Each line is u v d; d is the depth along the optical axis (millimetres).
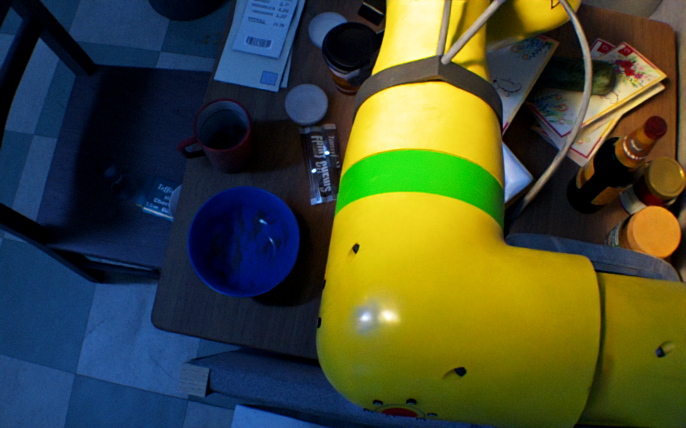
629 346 424
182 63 1932
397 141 482
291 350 982
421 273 431
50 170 1369
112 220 1340
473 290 427
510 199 1001
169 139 1383
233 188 970
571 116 1031
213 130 1049
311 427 938
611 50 1086
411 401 432
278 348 983
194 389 805
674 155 1056
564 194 1039
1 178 1847
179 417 1678
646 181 942
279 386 807
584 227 1025
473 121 497
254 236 1020
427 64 506
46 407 1683
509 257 450
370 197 470
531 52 1045
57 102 1906
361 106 540
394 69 520
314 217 1032
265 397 807
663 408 431
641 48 1106
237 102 978
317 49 1105
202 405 1686
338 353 439
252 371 823
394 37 561
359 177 487
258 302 1000
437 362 419
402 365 421
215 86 1090
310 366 948
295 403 805
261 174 1051
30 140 1876
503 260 446
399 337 421
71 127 1393
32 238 1277
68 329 1736
